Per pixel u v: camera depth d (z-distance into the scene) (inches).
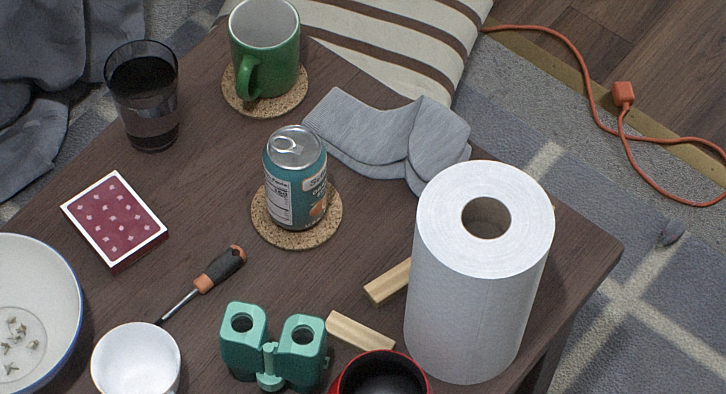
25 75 70.75
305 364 49.28
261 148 57.18
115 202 54.94
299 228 54.63
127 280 54.52
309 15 75.53
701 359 71.93
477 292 45.33
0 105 73.94
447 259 44.64
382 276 53.98
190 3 82.03
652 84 79.75
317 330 49.07
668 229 74.47
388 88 58.52
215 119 57.79
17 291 53.30
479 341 48.92
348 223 55.66
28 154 75.15
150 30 81.14
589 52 80.68
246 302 49.52
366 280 54.57
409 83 74.11
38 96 76.30
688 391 71.15
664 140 77.72
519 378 52.98
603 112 78.81
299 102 57.94
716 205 76.23
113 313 53.90
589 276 54.73
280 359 49.37
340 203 55.79
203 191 56.27
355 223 55.67
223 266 53.88
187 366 52.96
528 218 45.32
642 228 75.27
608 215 75.60
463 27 76.47
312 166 51.14
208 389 52.56
